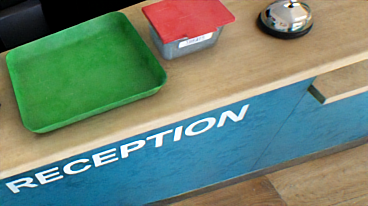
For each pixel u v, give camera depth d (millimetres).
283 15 592
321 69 567
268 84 568
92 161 932
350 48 565
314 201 1312
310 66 565
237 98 582
